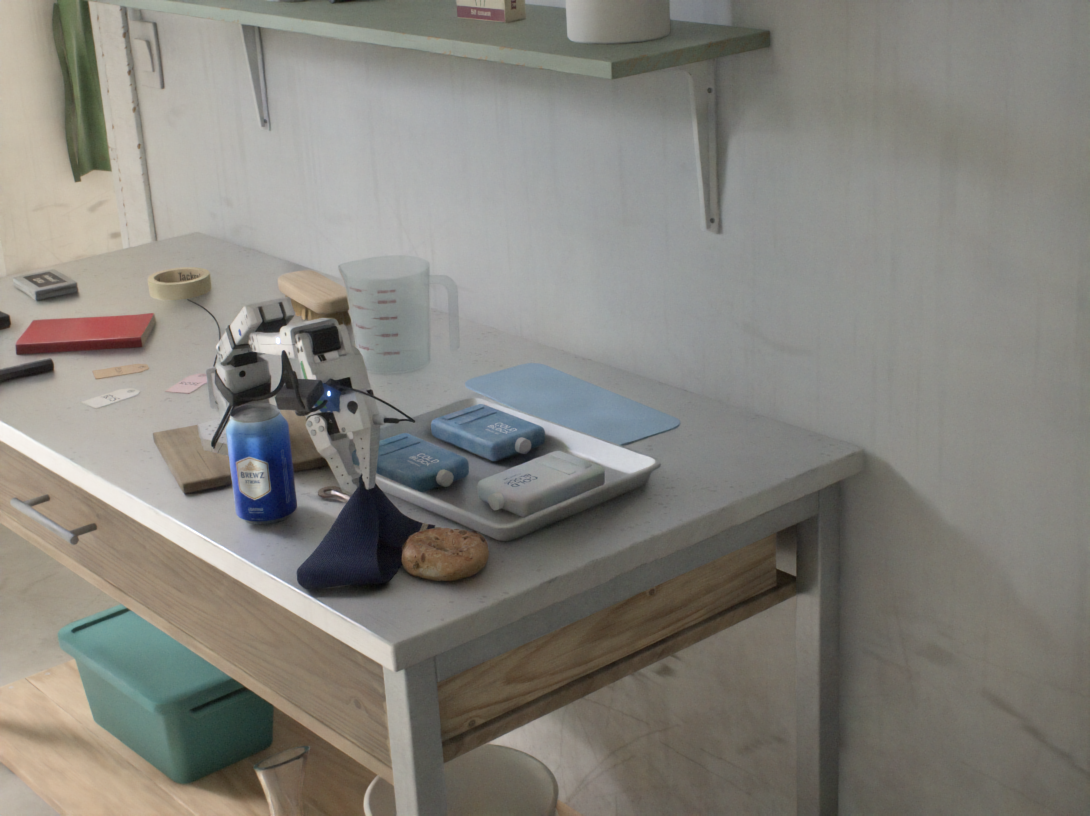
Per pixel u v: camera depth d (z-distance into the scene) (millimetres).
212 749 2728
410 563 1759
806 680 2137
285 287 2607
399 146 2592
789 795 2303
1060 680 1905
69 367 2443
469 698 1813
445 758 1805
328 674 1817
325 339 1799
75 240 4905
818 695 2129
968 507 1940
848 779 2207
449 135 2491
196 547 1902
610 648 1933
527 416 2100
